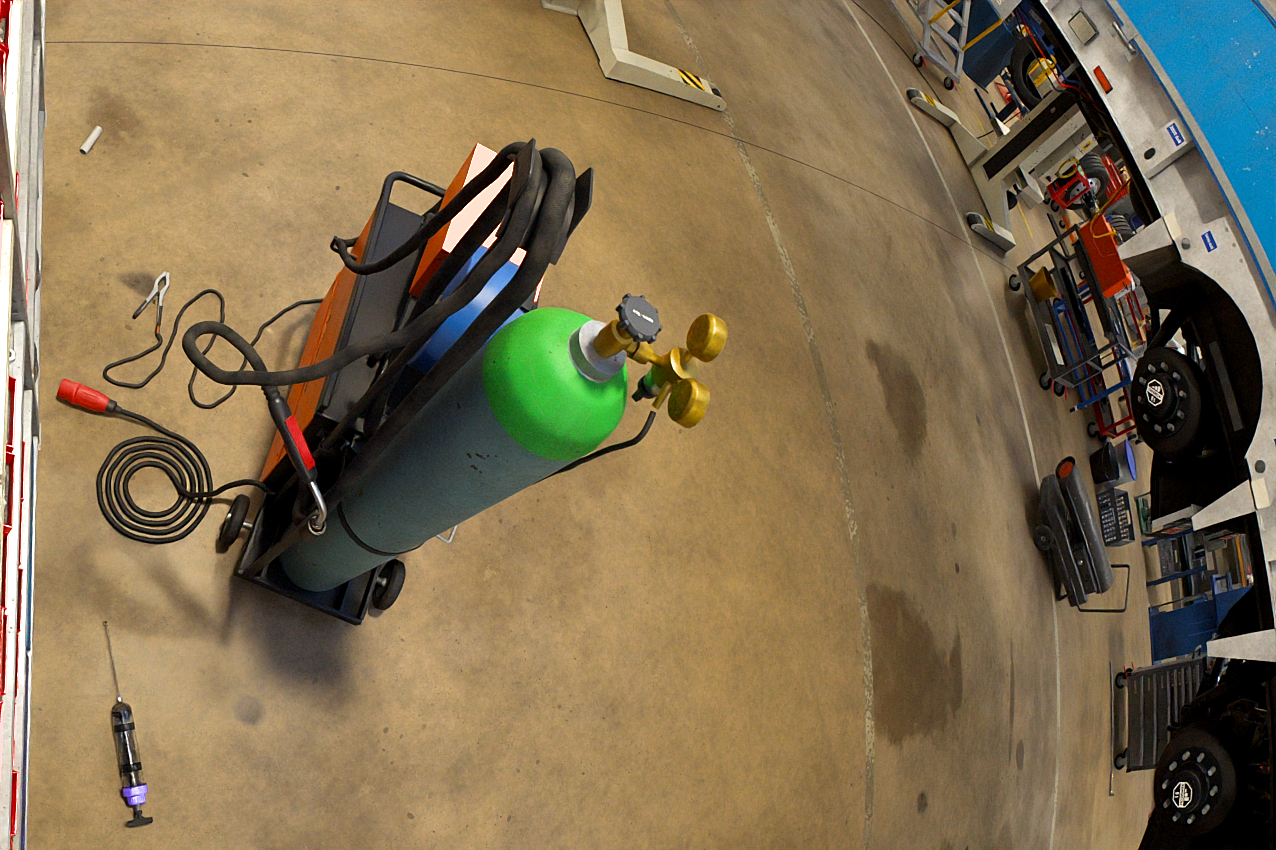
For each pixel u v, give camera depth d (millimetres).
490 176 939
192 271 2572
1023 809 1678
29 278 2126
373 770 2169
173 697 2264
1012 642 1908
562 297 2471
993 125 2131
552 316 935
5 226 1307
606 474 2313
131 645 2307
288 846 2139
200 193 2644
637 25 2794
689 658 2145
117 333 2536
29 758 2202
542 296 2477
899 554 2117
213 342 2498
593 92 2692
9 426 1613
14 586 1550
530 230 809
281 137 2686
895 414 2252
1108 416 1827
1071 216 2418
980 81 2735
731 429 2310
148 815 2191
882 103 2678
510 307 870
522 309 1237
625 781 2079
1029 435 2115
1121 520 1750
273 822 2159
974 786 1802
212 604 2317
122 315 2550
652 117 2652
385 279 1757
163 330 2528
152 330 2531
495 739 2155
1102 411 1847
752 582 2177
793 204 2520
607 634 2194
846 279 2416
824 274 2429
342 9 2839
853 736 1988
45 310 2572
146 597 2336
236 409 2450
